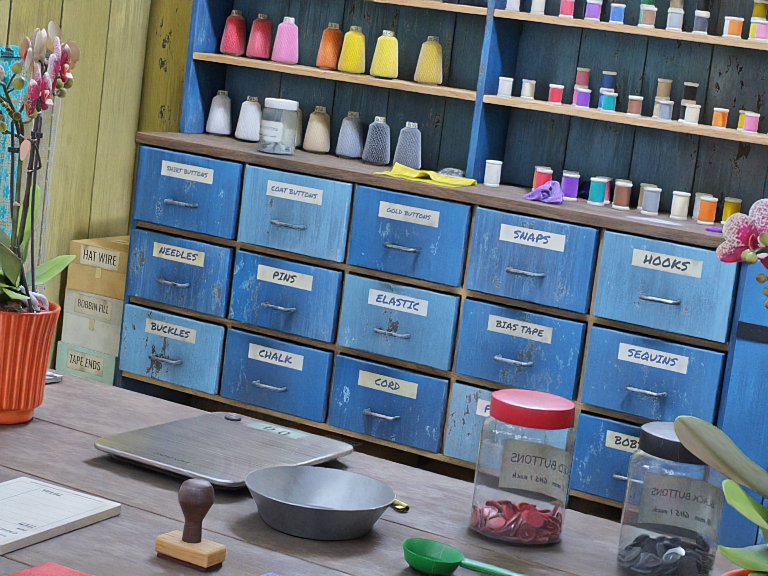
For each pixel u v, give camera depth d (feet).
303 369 13.263
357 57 13.628
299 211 13.177
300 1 14.257
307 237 13.158
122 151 15.088
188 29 14.882
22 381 5.727
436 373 12.758
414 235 12.694
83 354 14.564
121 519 4.913
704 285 11.613
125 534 4.786
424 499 5.489
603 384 12.032
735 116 12.490
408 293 12.754
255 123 14.207
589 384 12.084
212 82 14.552
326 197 13.047
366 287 12.930
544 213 12.186
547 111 12.709
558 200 12.313
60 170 14.443
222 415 5.992
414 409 12.801
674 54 12.686
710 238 11.592
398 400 12.864
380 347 12.908
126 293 14.069
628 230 11.880
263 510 4.975
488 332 12.449
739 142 12.490
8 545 4.512
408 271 12.741
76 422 5.896
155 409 6.207
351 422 13.083
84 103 14.544
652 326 11.819
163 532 4.844
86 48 14.439
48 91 5.583
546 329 12.217
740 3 12.410
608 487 12.069
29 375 5.740
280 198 13.254
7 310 5.695
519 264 12.286
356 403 13.048
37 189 6.018
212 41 14.449
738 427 11.559
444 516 5.331
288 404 13.356
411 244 12.712
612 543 5.264
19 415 5.776
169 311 14.511
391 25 13.848
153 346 13.968
